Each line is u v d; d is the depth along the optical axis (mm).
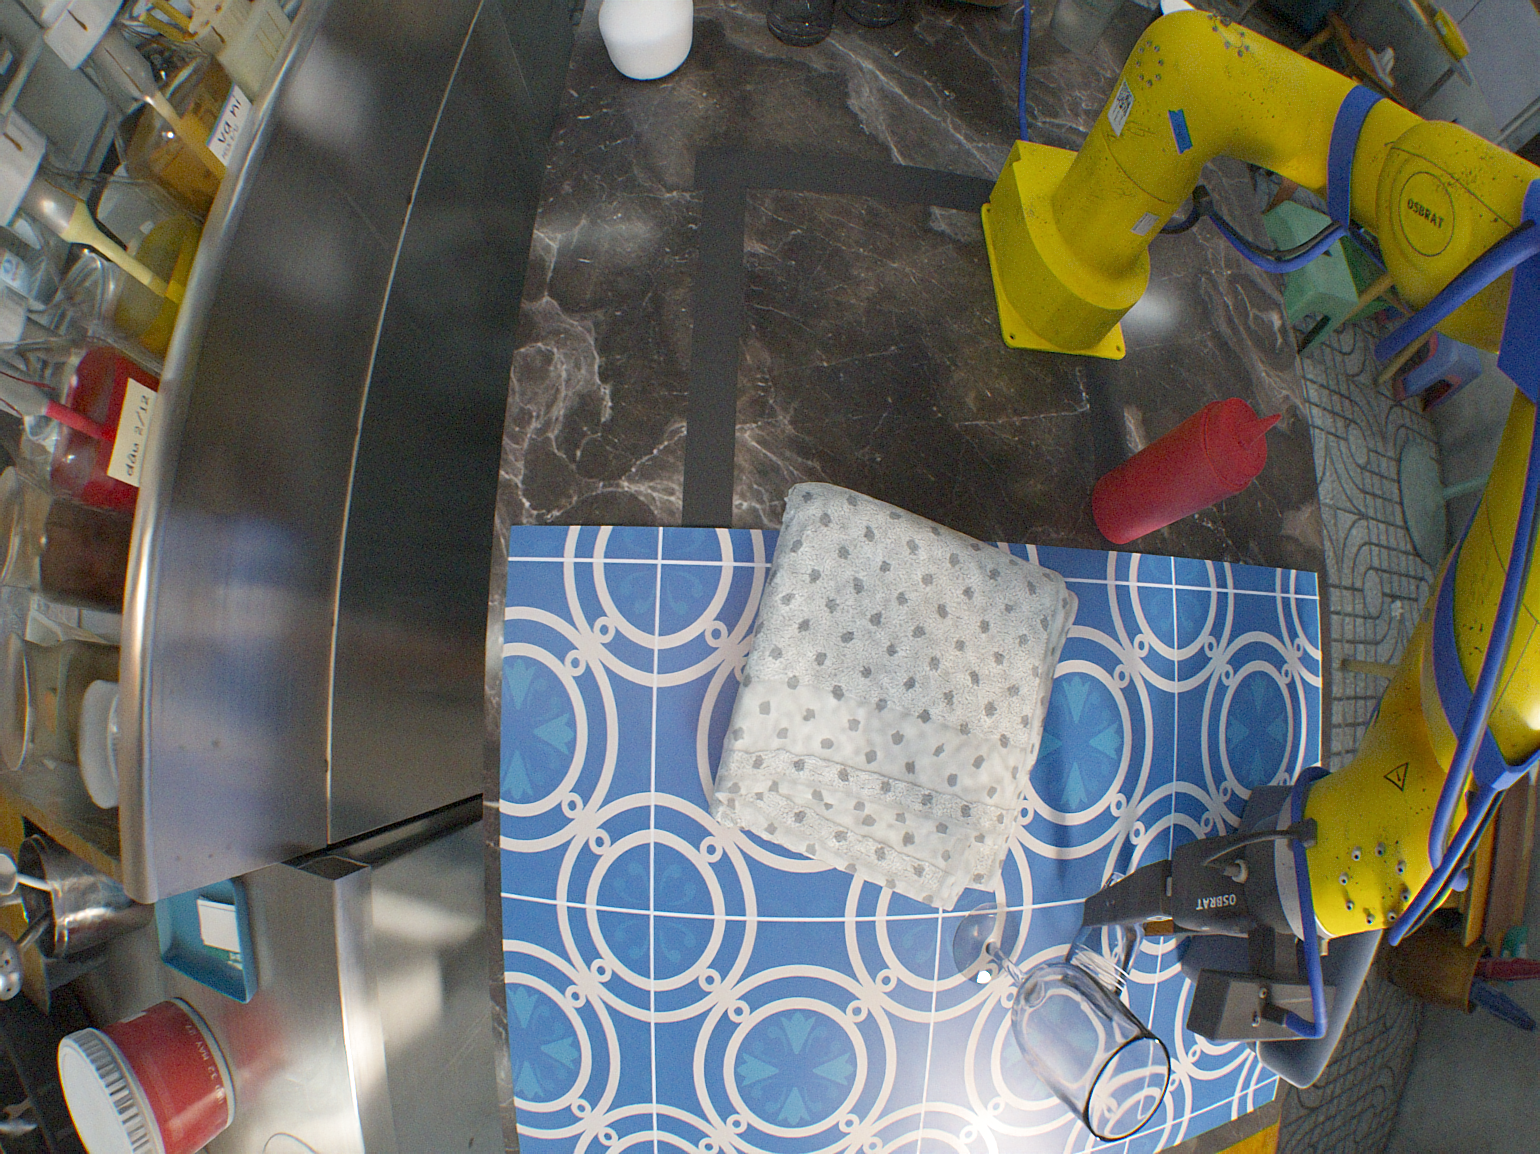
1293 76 209
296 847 348
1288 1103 1087
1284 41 1463
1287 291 1112
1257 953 251
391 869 463
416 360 492
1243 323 493
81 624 352
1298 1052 311
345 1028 326
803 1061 425
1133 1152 413
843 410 475
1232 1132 414
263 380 299
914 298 485
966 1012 429
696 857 440
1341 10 1223
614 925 434
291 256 304
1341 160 212
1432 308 119
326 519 387
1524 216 65
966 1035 427
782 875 439
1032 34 524
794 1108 421
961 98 509
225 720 282
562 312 481
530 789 443
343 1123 317
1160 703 453
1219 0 1461
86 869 256
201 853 251
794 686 420
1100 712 452
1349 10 1085
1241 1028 222
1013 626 424
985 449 473
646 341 478
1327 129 214
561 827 440
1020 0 531
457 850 600
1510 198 71
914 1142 418
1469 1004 741
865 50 514
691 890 438
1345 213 229
